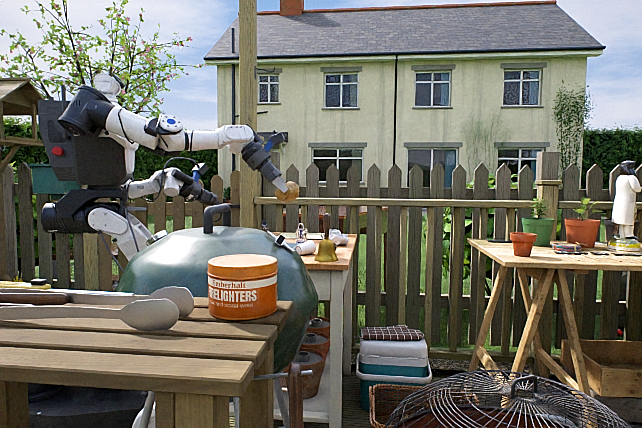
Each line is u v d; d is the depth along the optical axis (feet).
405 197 8.228
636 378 5.202
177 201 8.515
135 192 6.227
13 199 9.152
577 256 5.242
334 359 4.781
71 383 1.443
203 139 4.992
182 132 4.869
